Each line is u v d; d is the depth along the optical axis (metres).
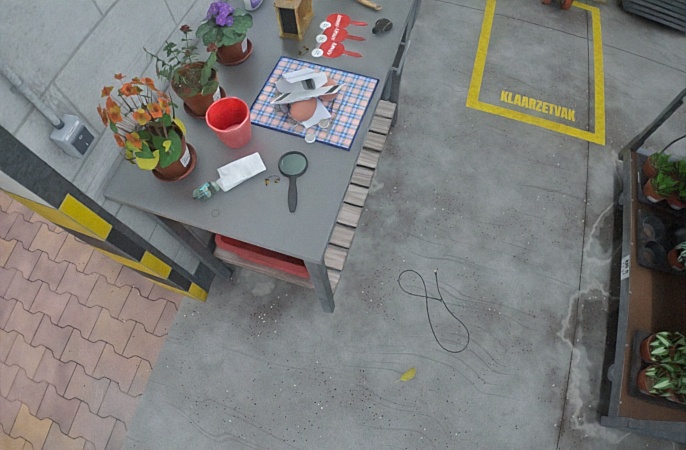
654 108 2.159
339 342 1.680
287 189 0.955
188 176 0.976
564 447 1.482
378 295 1.757
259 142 1.010
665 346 1.333
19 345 1.677
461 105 2.162
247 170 0.958
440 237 1.858
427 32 2.397
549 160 2.016
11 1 0.582
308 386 1.611
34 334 1.699
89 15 0.762
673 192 1.590
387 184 1.973
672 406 1.297
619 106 2.162
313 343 1.680
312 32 1.167
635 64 2.303
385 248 1.842
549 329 1.677
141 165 0.863
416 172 1.998
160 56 1.035
